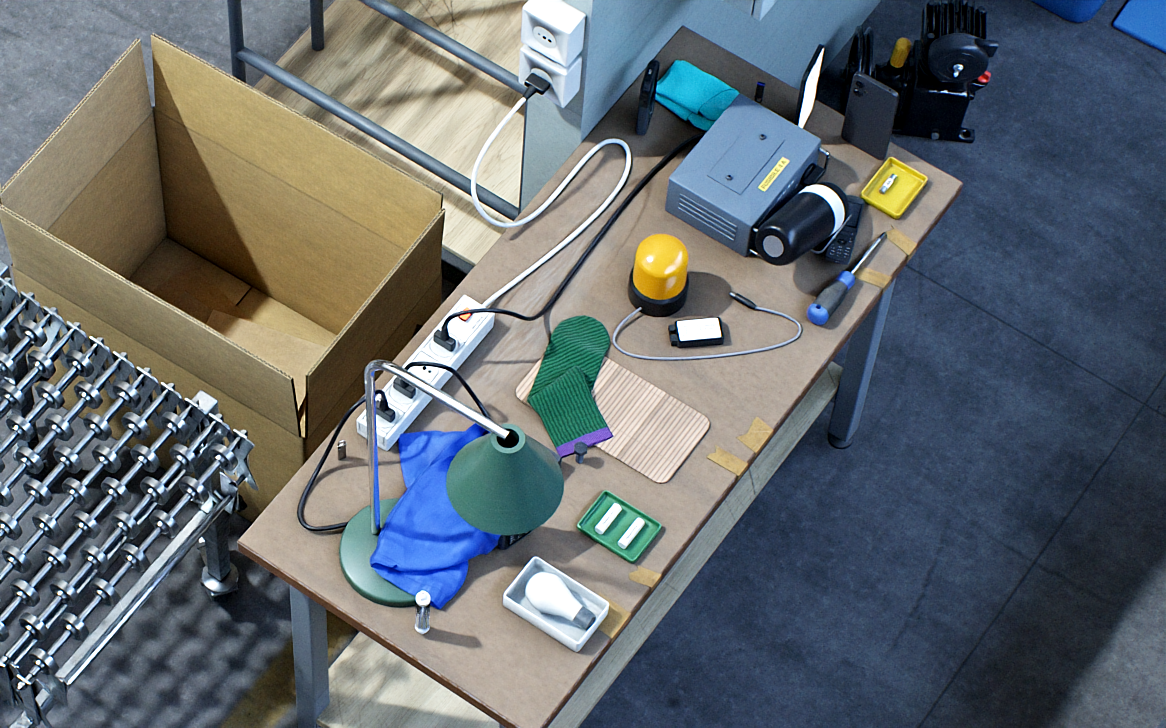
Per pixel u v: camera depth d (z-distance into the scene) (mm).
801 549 5160
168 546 4810
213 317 5398
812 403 5099
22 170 4895
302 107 5582
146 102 5153
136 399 4547
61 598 4382
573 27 4414
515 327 4518
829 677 5033
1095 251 5458
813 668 5043
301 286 5342
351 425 4438
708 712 5007
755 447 4400
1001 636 5063
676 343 4487
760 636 5076
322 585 4303
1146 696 4997
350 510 4364
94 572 4551
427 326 4523
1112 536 5155
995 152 5578
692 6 4802
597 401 4442
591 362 4470
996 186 5538
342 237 5117
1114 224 5488
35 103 5693
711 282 4550
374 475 4172
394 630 4263
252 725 5018
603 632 4252
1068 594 5100
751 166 4552
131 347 4973
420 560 4274
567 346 4485
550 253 4576
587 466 4391
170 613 5129
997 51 5699
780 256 4457
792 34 5373
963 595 5105
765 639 5073
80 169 5064
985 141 5591
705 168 4555
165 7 5803
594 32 4473
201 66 4996
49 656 4316
